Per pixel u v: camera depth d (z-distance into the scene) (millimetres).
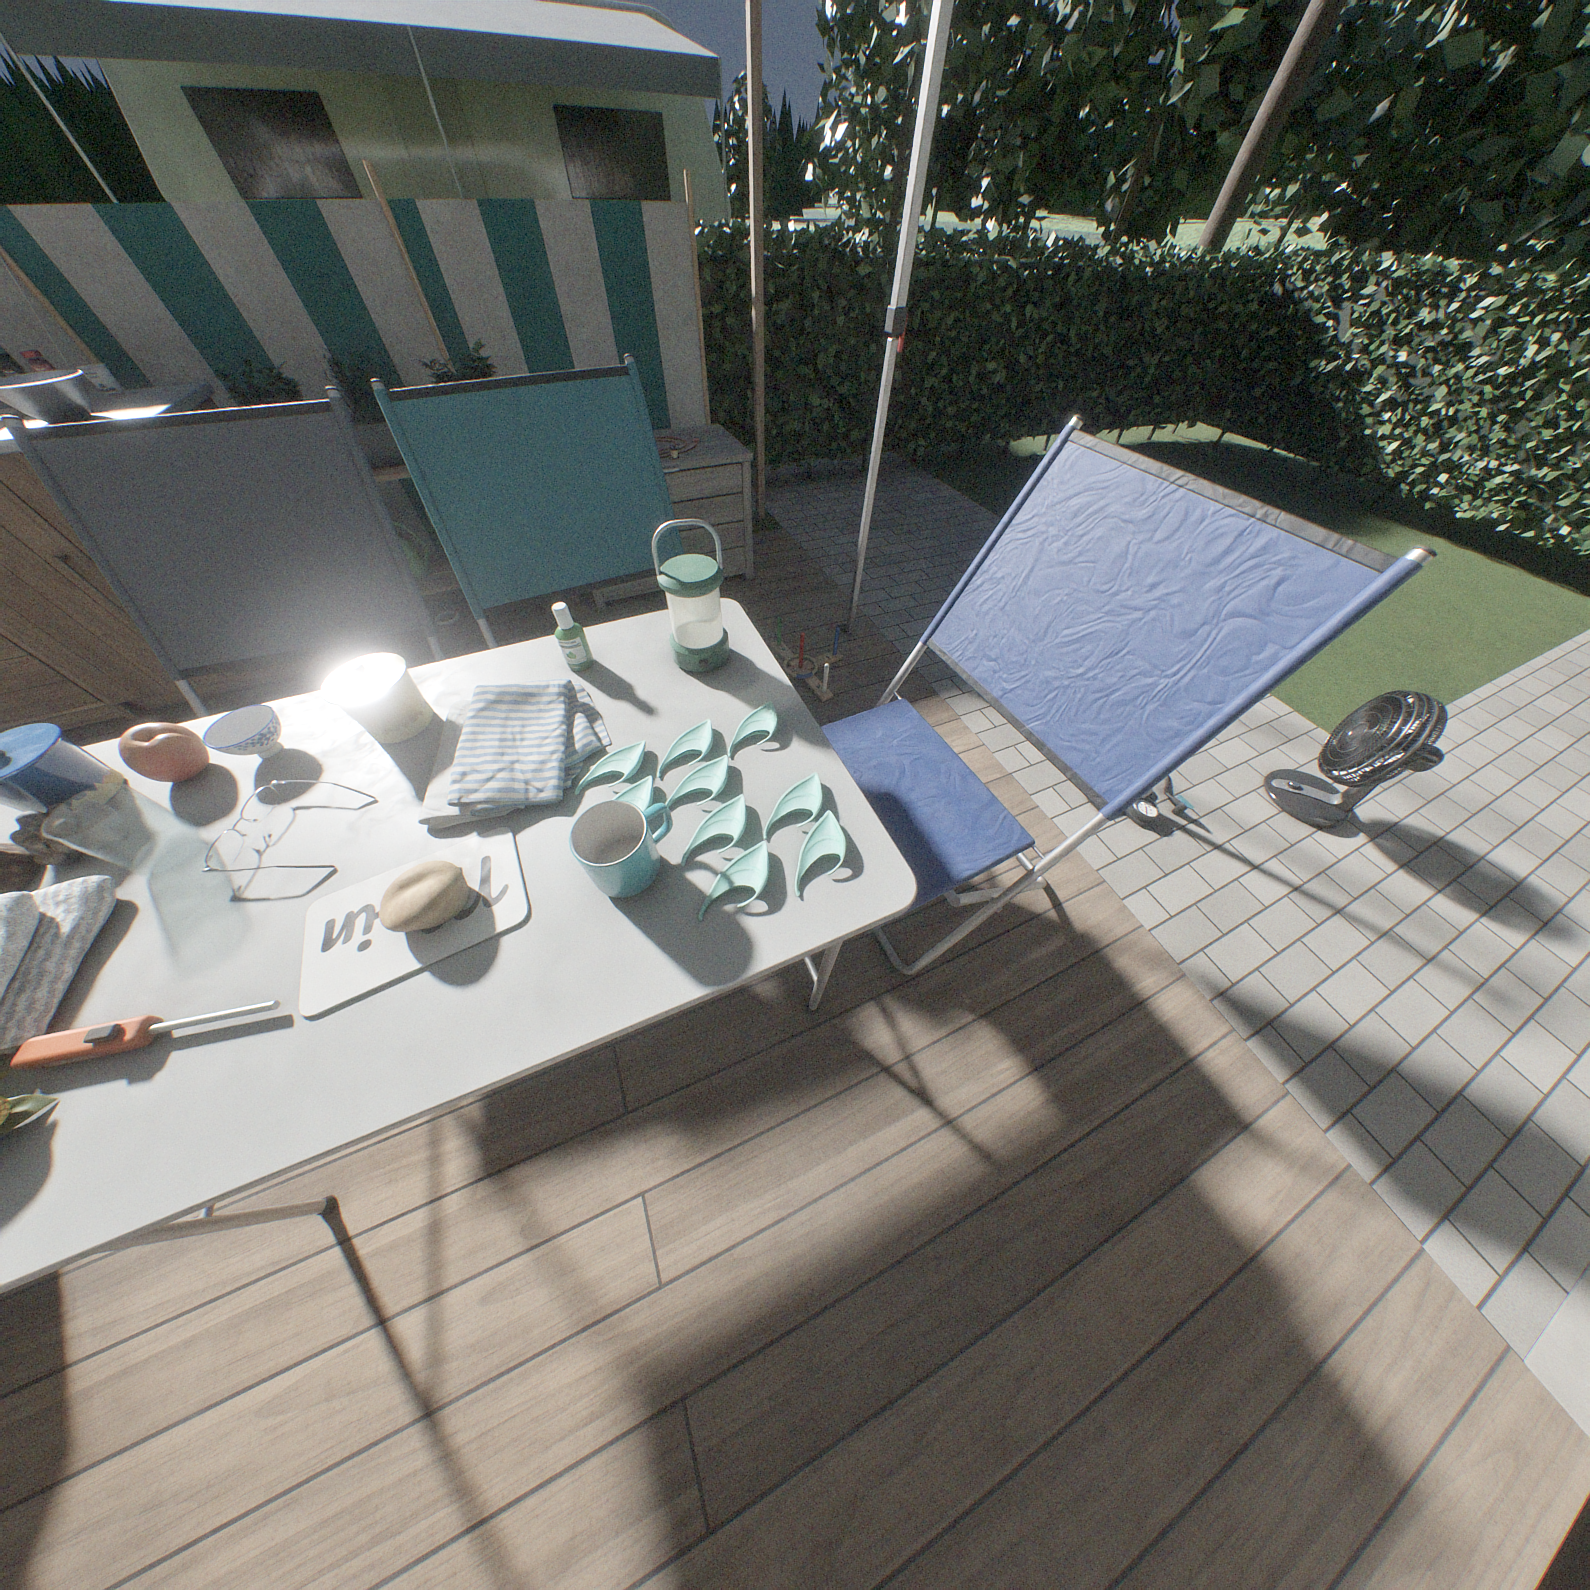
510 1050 427
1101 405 3408
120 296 1368
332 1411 696
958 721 1707
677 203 1707
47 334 1360
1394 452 2955
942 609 1025
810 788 611
